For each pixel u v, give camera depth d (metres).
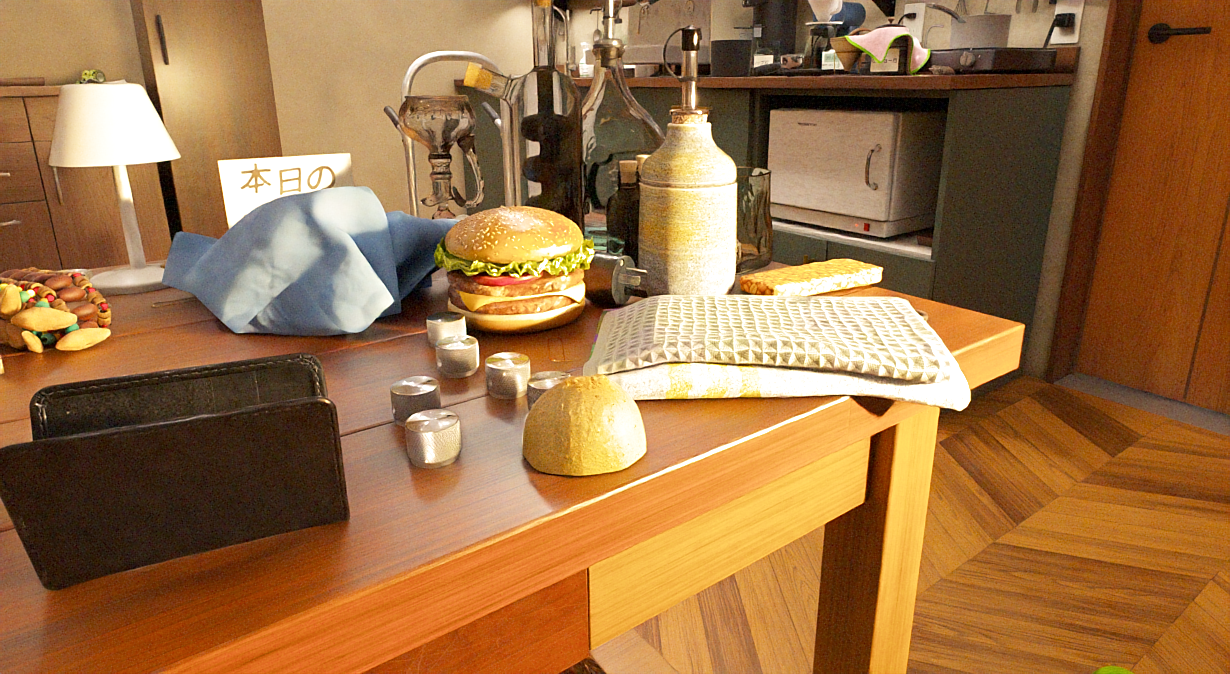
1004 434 1.924
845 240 2.051
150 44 2.628
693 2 2.692
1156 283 2.075
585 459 0.328
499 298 0.501
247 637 0.239
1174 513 1.572
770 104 2.245
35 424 0.266
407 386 0.381
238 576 0.267
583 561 0.318
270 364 0.297
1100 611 1.292
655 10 2.874
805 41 2.744
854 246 2.005
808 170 2.124
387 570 0.269
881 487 0.538
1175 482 1.690
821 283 0.589
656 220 0.571
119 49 2.956
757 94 2.215
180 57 2.689
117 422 0.275
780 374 0.403
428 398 0.376
